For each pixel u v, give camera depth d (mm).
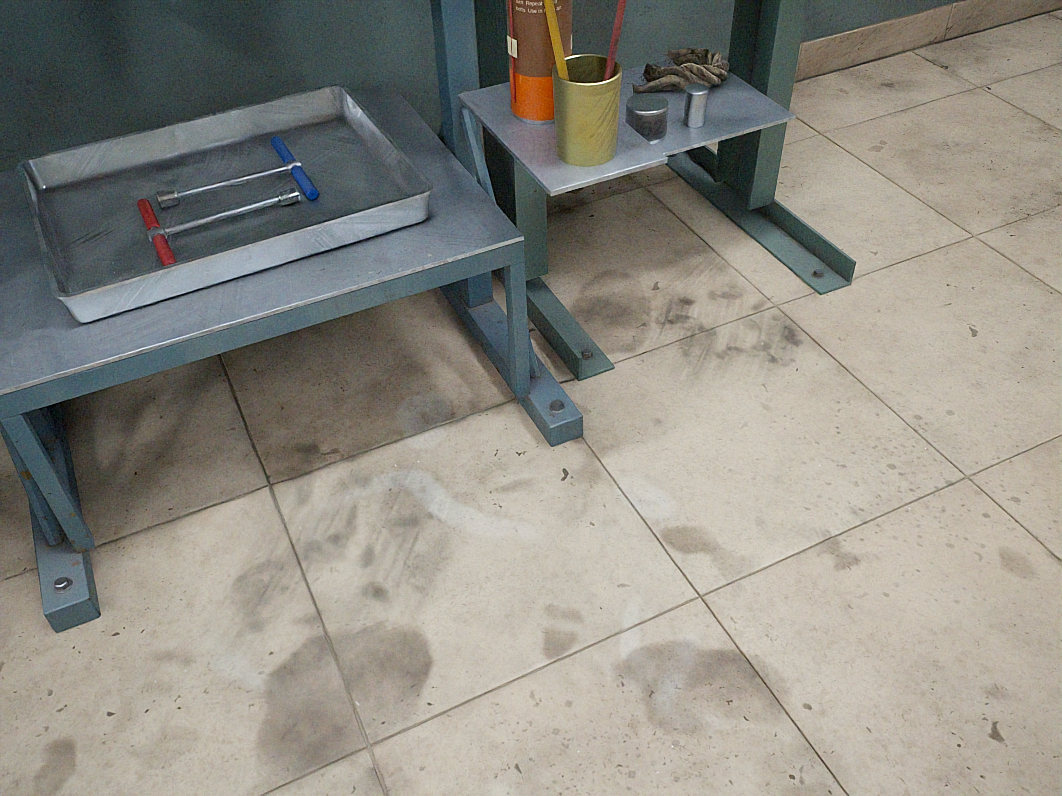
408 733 996
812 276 1536
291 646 1076
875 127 1894
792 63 1463
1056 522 1172
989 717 992
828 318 1469
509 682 1039
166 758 985
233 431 1327
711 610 1096
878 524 1177
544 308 1497
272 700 1028
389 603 1114
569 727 996
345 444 1303
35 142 1448
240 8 1459
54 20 1360
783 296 1512
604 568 1141
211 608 1116
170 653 1074
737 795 940
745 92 1486
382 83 1633
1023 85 2002
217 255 1042
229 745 993
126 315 1040
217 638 1086
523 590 1121
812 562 1139
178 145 1274
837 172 1776
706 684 1027
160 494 1246
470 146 1240
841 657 1046
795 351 1416
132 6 1393
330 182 1222
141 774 973
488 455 1280
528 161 951
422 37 1614
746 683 1027
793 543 1160
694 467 1254
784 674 1033
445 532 1187
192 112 1522
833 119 1923
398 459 1280
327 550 1172
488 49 1297
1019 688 1015
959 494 1209
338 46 1561
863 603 1096
